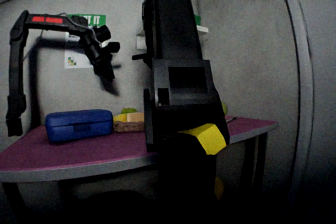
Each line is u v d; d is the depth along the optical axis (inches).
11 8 19.14
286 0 20.10
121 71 33.04
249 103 31.07
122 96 33.53
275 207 24.80
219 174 39.46
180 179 5.46
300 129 21.30
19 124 16.90
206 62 6.41
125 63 33.32
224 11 33.70
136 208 20.89
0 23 18.37
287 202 22.20
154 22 7.19
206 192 5.63
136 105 35.14
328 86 16.82
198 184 5.45
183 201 5.51
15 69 15.71
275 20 23.32
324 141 17.68
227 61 35.23
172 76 6.73
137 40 33.95
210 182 5.72
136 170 35.95
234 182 34.97
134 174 35.75
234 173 35.05
